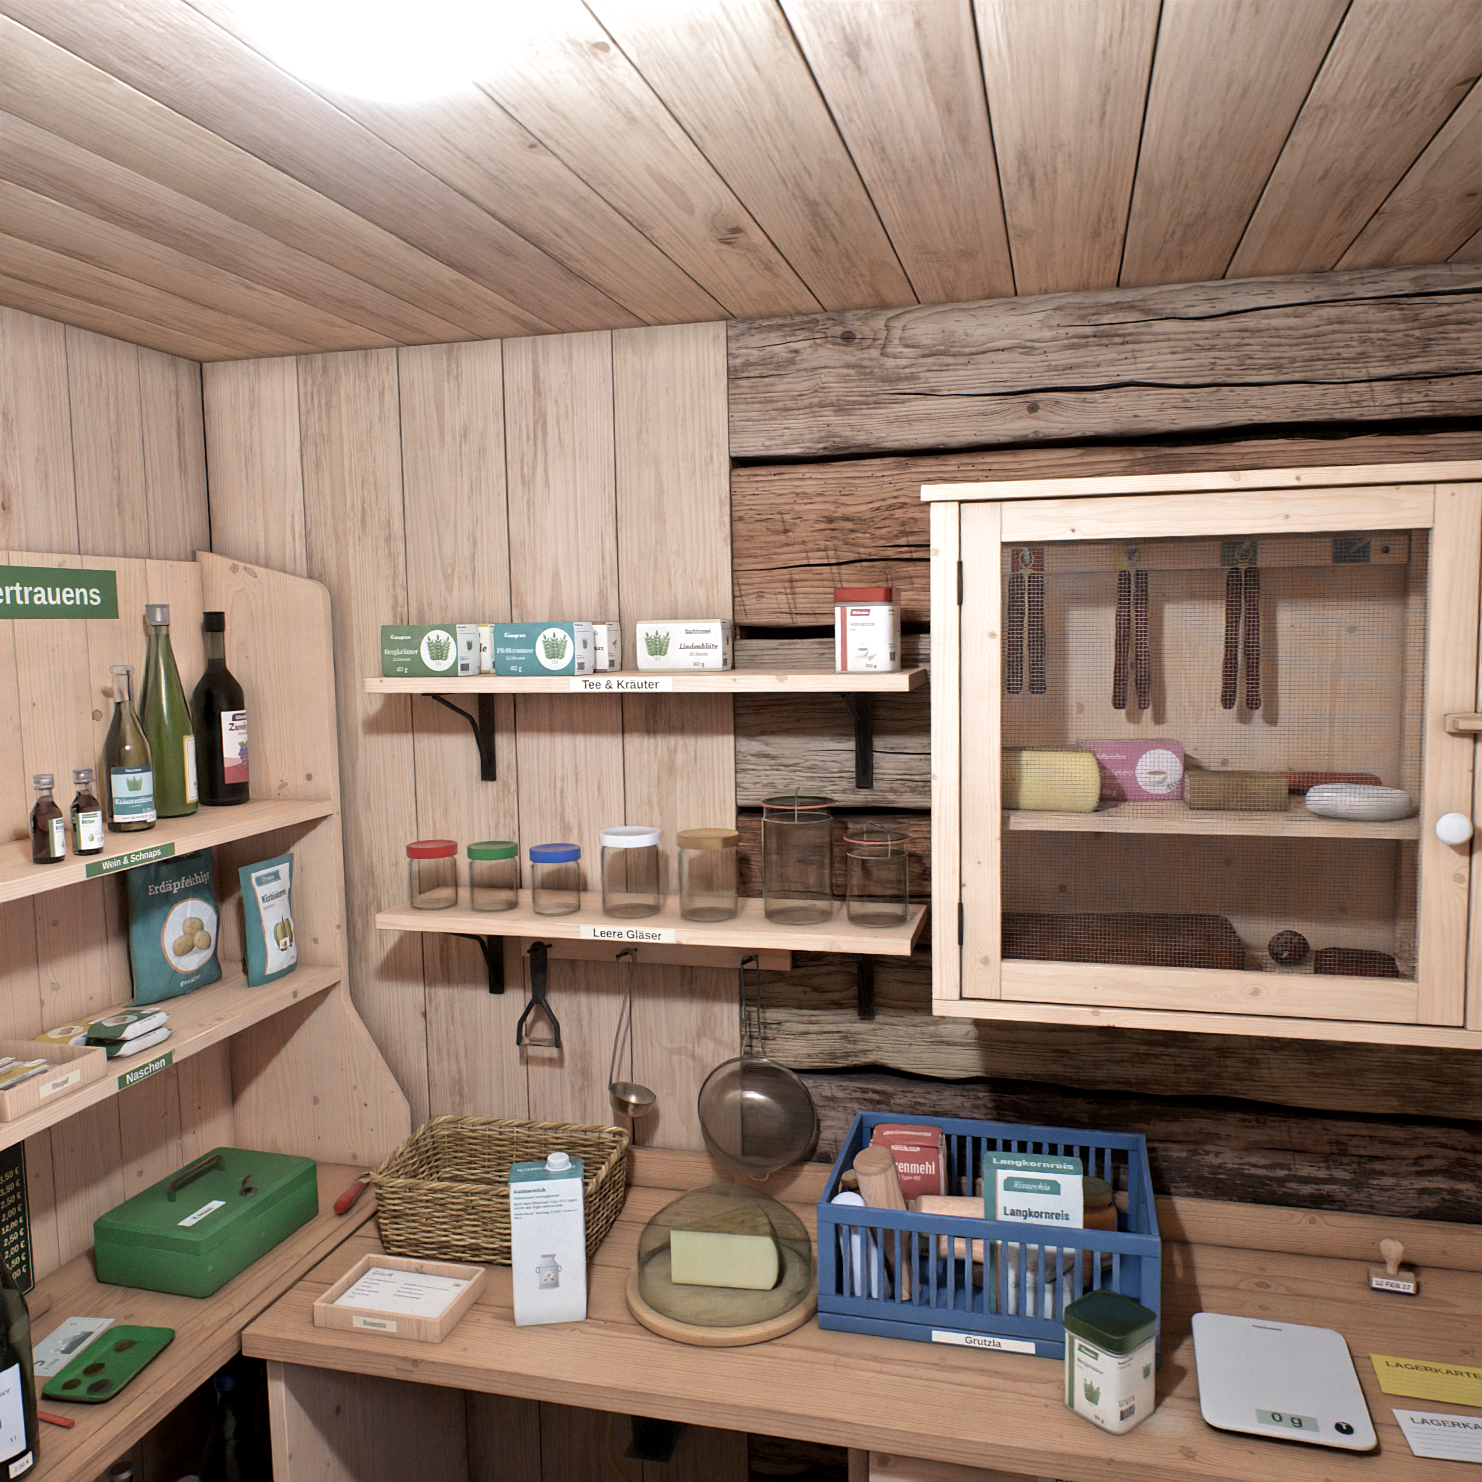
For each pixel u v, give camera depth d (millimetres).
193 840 1647
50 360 1701
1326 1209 1689
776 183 1223
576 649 1684
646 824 1877
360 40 533
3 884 1353
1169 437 1725
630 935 1683
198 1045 1659
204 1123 1993
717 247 1429
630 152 1135
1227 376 1618
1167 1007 1402
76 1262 1719
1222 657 1637
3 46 909
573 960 1928
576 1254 1541
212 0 848
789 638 1887
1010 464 1696
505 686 1695
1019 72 985
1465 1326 1505
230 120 1048
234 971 1968
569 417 1847
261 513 1993
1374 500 1300
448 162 1152
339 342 1870
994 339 1686
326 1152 2025
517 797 1928
